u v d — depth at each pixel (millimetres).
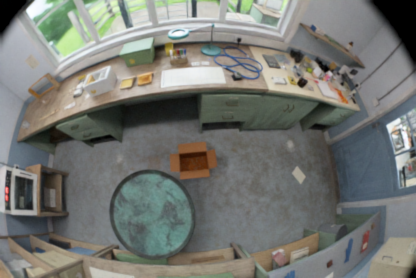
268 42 1004
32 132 902
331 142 1747
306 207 1632
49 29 1912
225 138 1816
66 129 1131
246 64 1006
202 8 2802
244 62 1036
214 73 990
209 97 1092
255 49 1095
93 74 854
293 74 1038
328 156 1798
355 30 407
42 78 826
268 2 1444
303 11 542
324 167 1757
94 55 924
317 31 638
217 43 1095
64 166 1708
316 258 701
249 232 1574
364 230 716
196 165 1736
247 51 1079
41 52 525
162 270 891
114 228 1107
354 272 572
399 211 425
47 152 1580
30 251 825
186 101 1929
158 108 1903
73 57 867
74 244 1352
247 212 1627
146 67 1012
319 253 725
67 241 1351
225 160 1756
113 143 1790
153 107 1907
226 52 1062
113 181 1681
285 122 1580
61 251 937
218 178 1709
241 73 1002
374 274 276
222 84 969
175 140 1803
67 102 956
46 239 1252
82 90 956
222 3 702
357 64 793
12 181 630
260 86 977
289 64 981
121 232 1117
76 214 1561
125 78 956
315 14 527
